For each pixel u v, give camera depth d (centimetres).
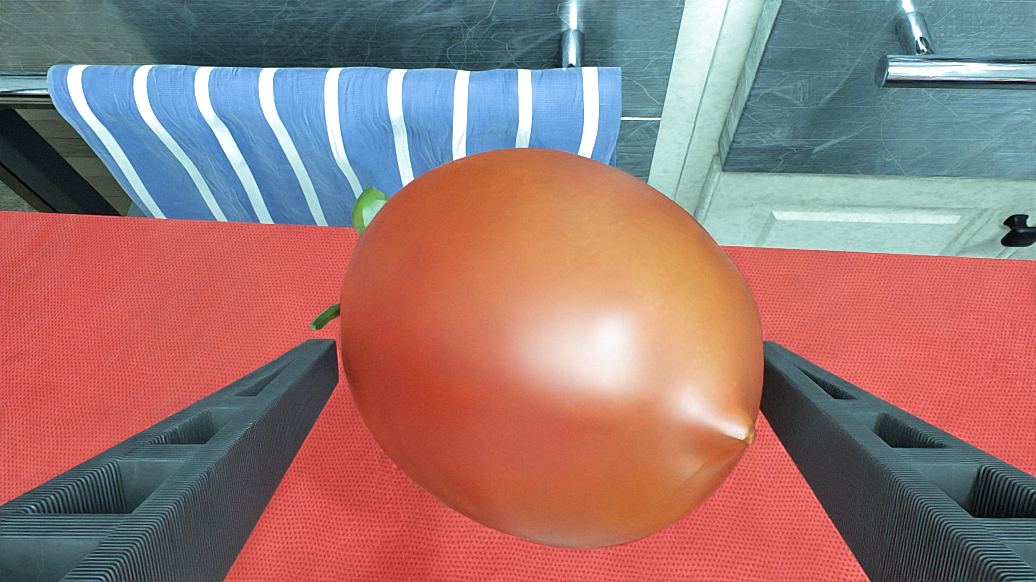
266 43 50.1
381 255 8.5
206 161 51.2
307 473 33.9
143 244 41.3
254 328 38.1
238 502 6.4
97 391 36.5
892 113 54.4
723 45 54.1
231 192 53.9
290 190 54.8
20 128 73.2
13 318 39.0
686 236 7.9
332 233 41.2
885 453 6.2
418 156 50.8
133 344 37.9
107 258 40.9
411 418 7.8
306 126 46.7
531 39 48.4
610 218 7.7
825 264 39.0
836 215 71.6
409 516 32.7
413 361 7.6
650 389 6.9
